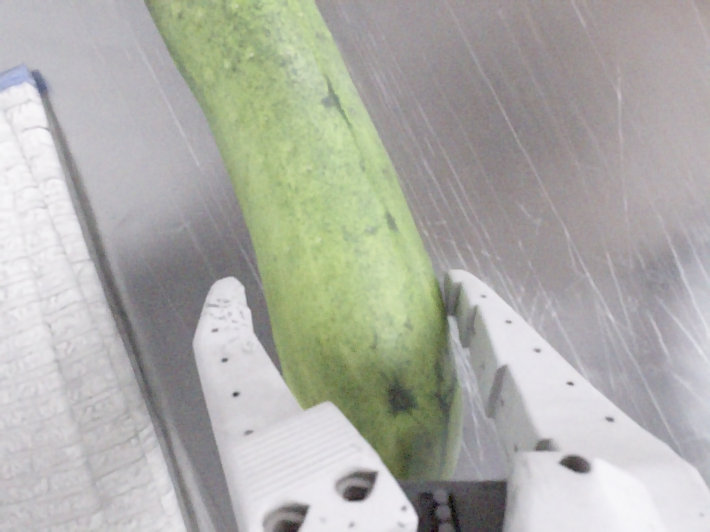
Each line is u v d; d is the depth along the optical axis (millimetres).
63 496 162
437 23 162
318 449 76
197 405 175
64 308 163
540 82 160
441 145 164
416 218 165
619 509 71
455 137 163
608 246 160
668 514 76
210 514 177
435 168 164
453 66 162
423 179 165
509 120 161
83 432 165
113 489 165
